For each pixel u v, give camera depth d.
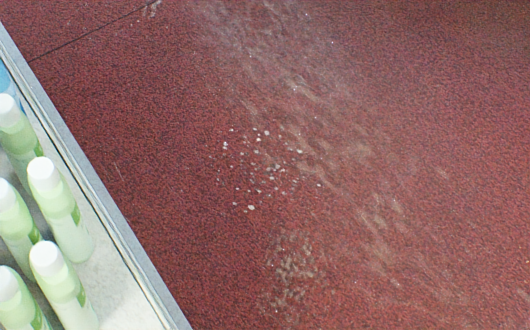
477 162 2.201
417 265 2.073
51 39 2.384
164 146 2.228
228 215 2.136
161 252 2.092
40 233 1.146
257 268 2.071
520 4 2.429
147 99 2.294
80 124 2.259
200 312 2.022
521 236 2.107
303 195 2.160
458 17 2.411
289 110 2.276
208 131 2.248
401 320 2.011
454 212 2.137
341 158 2.208
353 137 2.237
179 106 2.283
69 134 2.244
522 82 2.311
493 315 2.017
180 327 2.004
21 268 1.173
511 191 2.163
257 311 2.022
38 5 2.437
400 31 2.391
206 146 2.226
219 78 2.324
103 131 2.249
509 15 2.412
